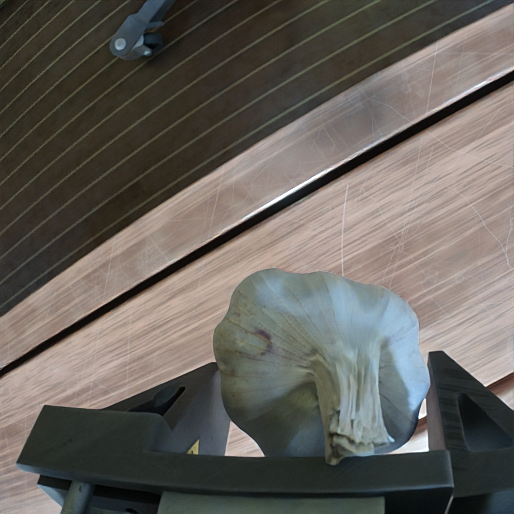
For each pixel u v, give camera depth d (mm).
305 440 99
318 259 202
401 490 65
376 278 197
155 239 216
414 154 185
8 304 1298
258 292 112
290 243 203
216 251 211
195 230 211
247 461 75
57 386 246
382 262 196
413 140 185
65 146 1164
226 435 128
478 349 193
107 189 1157
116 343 231
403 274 195
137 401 108
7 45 1156
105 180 1154
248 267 209
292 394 98
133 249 220
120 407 105
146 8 955
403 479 67
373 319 102
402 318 106
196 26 1037
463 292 190
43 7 1112
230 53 1032
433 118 237
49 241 1223
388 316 104
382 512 65
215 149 1079
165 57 1066
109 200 1161
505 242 183
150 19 960
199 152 1089
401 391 100
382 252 195
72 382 243
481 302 189
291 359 99
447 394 106
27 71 1155
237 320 111
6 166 1218
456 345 195
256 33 1011
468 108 177
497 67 171
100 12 1081
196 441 103
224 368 111
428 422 121
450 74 176
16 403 257
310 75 1004
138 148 1120
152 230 216
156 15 965
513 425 94
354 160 221
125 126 1118
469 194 183
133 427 85
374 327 101
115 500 83
